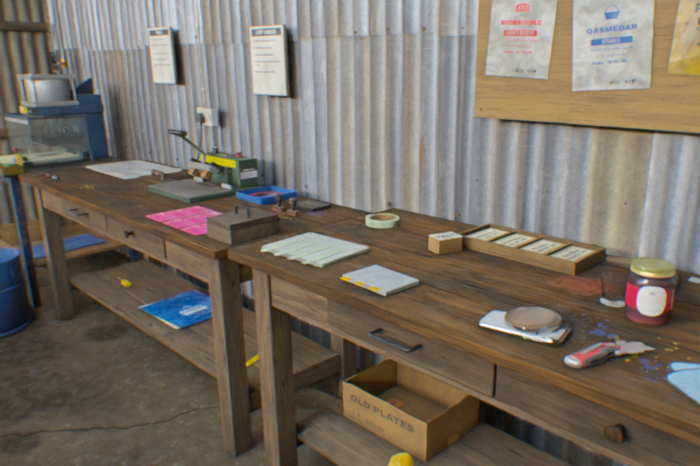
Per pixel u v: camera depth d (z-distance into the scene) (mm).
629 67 1403
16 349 2676
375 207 2204
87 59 3739
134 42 3251
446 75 1860
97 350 2664
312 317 1457
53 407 2225
